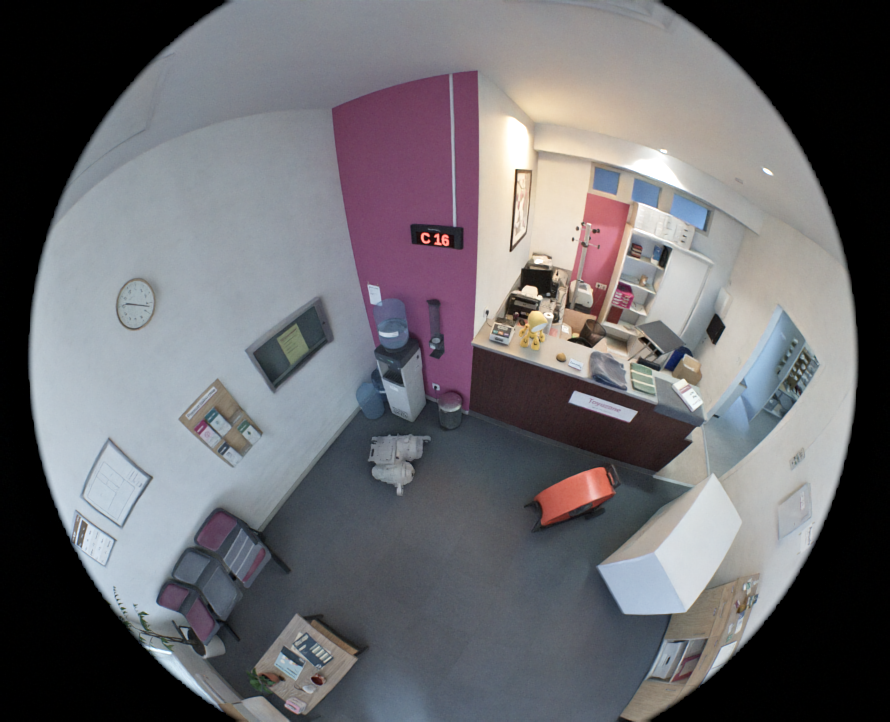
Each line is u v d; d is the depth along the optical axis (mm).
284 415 1910
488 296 2165
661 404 1486
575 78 656
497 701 618
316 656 737
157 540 658
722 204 1347
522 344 2014
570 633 1061
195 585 794
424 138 1212
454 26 352
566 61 498
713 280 2222
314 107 1074
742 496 1005
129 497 530
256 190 1102
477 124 1039
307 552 1689
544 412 2255
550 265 3220
